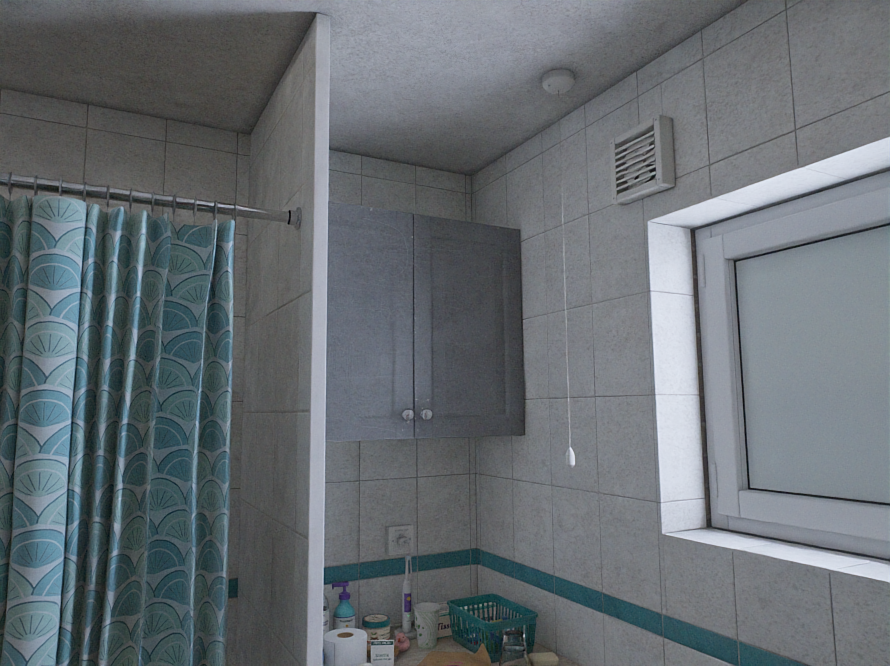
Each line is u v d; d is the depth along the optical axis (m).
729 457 1.523
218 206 1.356
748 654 1.301
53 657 1.126
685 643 1.438
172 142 1.907
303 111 1.460
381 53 1.565
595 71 1.658
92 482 1.211
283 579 1.423
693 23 1.455
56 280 1.146
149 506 1.200
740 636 1.318
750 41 1.364
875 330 1.284
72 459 1.173
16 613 1.095
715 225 1.615
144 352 1.269
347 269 1.789
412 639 1.937
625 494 1.622
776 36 1.310
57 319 1.146
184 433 1.320
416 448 2.170
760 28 1.344
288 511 1.413
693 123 1.487
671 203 1.534
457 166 2.294
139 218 1.244
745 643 1.310
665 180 1.508
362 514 2.055
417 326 1.870
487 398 1.957
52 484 1.131
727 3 1.384
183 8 1.384
